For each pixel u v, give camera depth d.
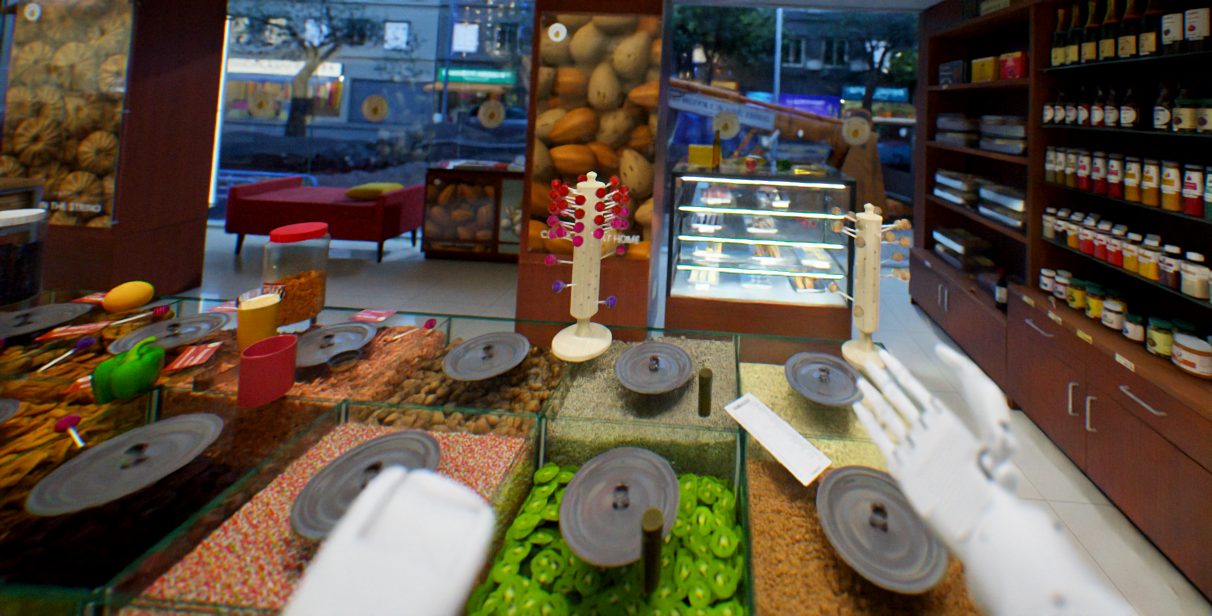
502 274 3.433
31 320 1.047
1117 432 1.541
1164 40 1.574
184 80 2.855
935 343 2.692
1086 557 1.413
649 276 2.451
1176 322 1.553
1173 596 1.308
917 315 3.055
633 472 0.698
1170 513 1.354
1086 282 1.924
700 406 0.820
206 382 0.828
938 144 3.097
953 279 2.665
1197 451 1.287
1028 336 1.995
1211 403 1.293
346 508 0.616
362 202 3.594
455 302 2.939
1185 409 1.325
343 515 0.606
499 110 4.188
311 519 0.590
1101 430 1.604
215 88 3.032
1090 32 1.899
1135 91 1.941
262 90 4.284
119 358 0.815
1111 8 1.821
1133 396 1.458
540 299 2.453
